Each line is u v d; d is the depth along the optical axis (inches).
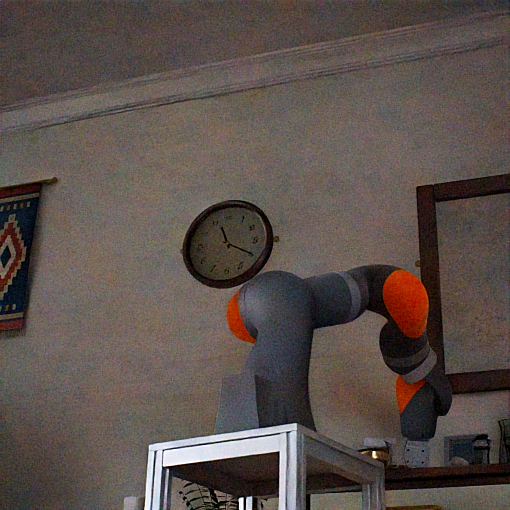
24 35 141.56
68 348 137.97
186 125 147.96
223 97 147.89
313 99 142.16
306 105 142.12
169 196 143.36
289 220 134.80
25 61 147.36
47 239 147.58
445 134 132.38
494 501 92.84
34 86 153.35
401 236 128.08
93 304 139.73
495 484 93.63
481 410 114.94
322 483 88.45
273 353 85.57
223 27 139.03
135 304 137.35
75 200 148.97
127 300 138.08
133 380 132.28
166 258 138.90
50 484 129.75
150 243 140.92
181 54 145.05
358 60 141.31
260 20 137.42
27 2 134.79
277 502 118.43
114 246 142.83
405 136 134.34
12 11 136.62
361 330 124.34
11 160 156.98
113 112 153.47
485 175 127.77
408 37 138.32
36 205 149.96
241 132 143.95
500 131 129.78
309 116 141.11
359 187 133.33
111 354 135.18
